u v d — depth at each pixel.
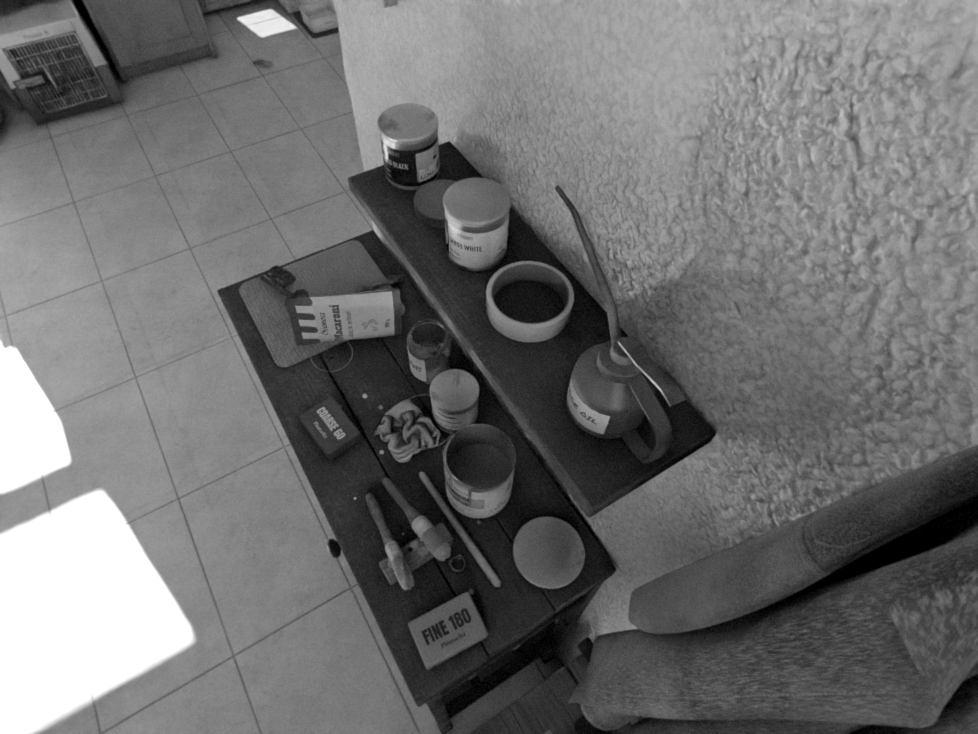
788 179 0.396
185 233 2.460
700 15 0.401
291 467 1.900
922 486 0.265
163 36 2.981
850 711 0.315
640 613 0.508
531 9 0.551
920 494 0.266
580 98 0.545
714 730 0.467
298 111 2.929
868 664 0.298
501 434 0.942
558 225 0.673
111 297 2.268
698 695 0.438
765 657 0.361
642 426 0.570
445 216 0.638
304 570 1.726
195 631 1.632
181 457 1.913
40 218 2.493
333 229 2.487
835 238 0.385
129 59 2.969
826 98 0.352
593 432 0.555
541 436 0.562
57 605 1.663
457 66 0.717
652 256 0.552
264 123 2.872
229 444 1.941
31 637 1.617
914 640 0.223
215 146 2.770
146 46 2.972
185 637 1.623
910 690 0.277
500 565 0.939
